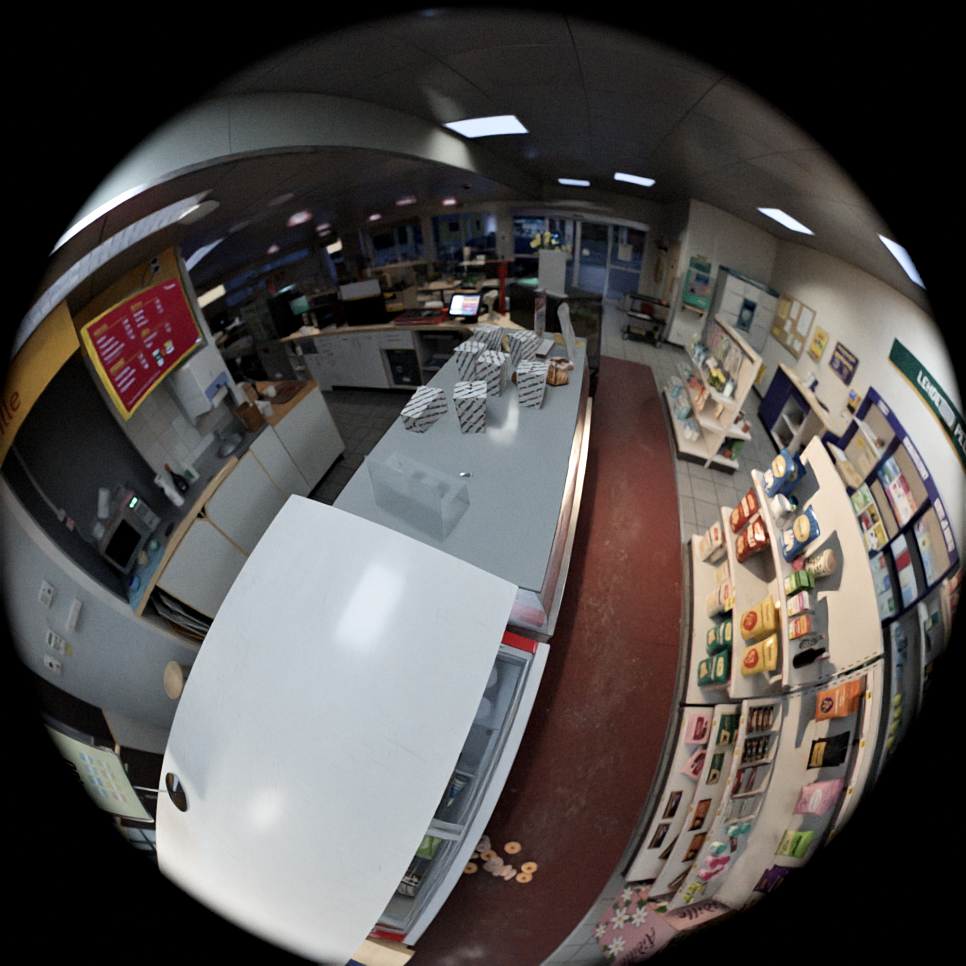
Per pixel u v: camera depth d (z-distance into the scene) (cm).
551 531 74.2
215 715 30.7
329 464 261.6
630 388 338.6
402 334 277.1
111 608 70.8
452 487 85.1
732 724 84.9
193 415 133.3
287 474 213.6
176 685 98.5
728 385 186.6
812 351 183.1
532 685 82.4
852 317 87.0
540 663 86.8
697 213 231.3
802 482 101.8
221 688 34.6
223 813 16.5
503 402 110.0
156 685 93.7
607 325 489.4
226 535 162.3
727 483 234.5
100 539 78.6
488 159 187.7
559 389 114.6
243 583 49.9
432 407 99.4
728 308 303.3
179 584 122.6
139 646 88.1
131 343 59.1
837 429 150.8
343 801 27.9
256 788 23.7
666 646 155.3
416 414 95.7
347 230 592.5
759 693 83.3
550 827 92.0
